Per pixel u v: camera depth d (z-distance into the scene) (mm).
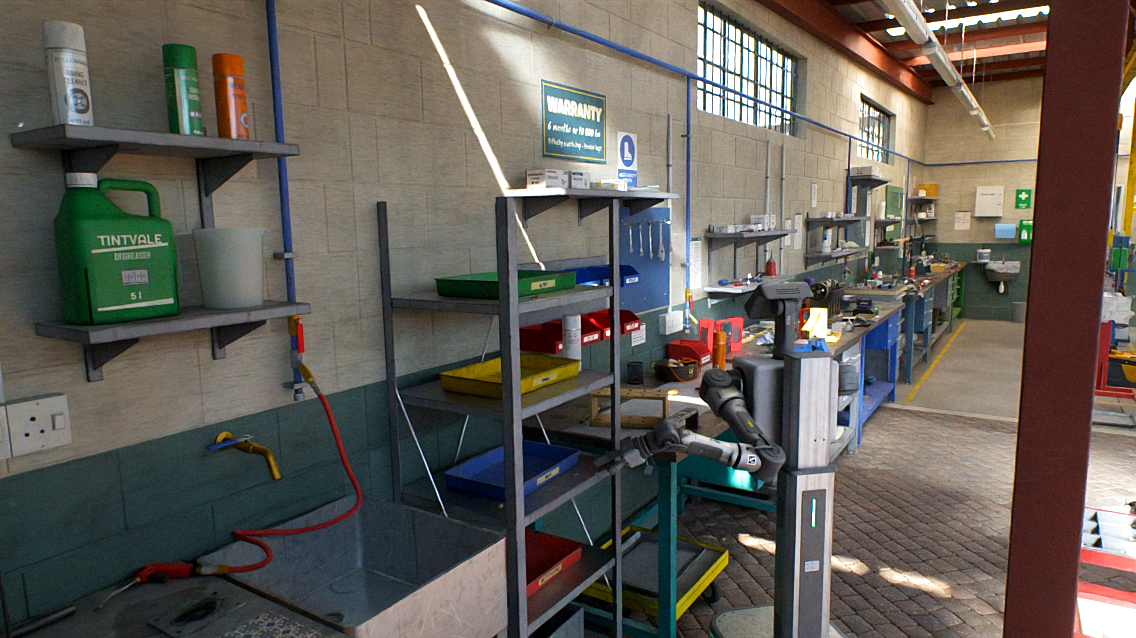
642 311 3600
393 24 2176
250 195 1820
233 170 1639
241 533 1750
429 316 2385
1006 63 9625
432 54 2320
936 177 11523
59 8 1448
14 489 1435
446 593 1625
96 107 1515
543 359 2511
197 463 1749
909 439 5397
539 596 2280
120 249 1405
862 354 5175
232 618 1448
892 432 5589
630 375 3417
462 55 2439
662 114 3714
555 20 2793
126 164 1572
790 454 2198
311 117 1956
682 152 3946
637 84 3472
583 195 2693
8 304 1407
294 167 1922
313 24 1943
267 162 1854
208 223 1721
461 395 2188
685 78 3918
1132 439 5306
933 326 8978
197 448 1746
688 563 3102
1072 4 1086
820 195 6411
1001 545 3664
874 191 8404
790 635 2255
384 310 2206
